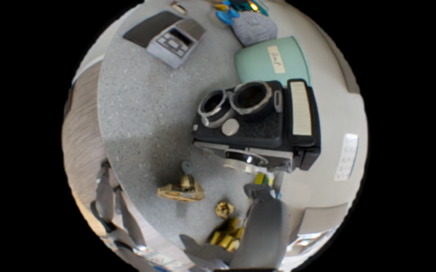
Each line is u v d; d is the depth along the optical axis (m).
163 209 0.120
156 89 0.110
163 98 0.119
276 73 0.178
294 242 0.314
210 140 0.124
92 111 0.435
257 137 0.079
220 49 0.187
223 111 0.104
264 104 0.071
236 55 0.221
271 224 0.053
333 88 0.239
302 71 0.135
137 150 0.100
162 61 0.108
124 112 0.086
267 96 0.070
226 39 0.201
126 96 0.085
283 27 0.262
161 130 0.121
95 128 0.484
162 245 0.851
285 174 0.583
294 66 0.140
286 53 0.135
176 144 0.137
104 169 0.416
